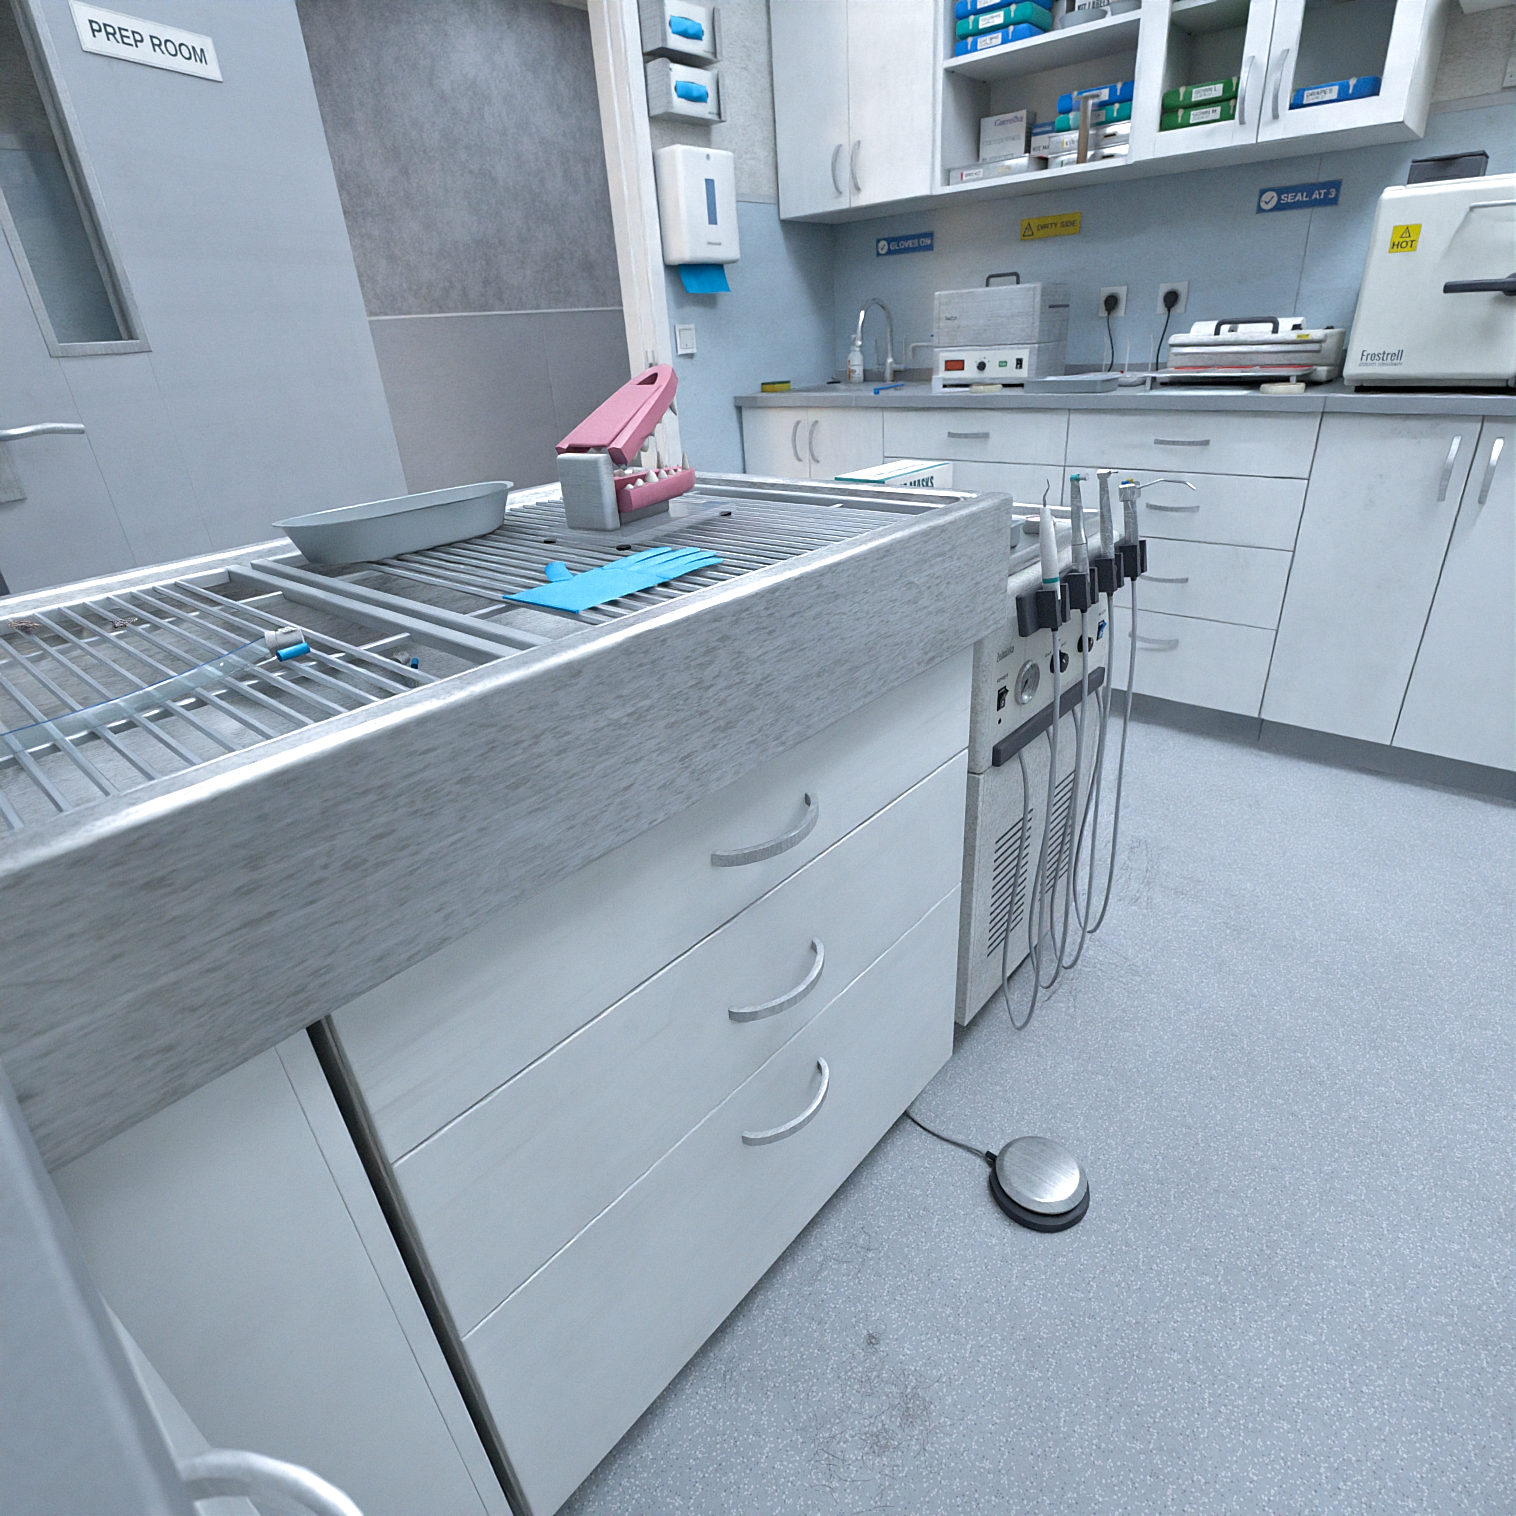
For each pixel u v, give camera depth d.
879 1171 1.230
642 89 2.398
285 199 1.755
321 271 1.856
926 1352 1.006
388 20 3.011
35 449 1.394
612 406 0.857
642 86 2.395
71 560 1.465
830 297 3.220
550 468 3.993
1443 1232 1.090
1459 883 1.737
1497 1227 1.090
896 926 1.027
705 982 0.764
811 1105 0.906
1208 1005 1.480
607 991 0.669
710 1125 0.830
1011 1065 1.390
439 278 3.390
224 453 1.701
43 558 1.424
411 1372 0.614
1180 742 2.379
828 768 0.825
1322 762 2.228
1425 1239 1.084
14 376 1.354
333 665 0.574
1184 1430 0.915
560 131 3.604
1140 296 2.567
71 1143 0.382
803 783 0.800
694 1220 0.853
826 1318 1.049
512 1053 0.610
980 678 1.077
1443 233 1.670
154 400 1.563
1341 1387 0.940
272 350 1.771
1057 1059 1.395
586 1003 0.654
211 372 1.656
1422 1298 1.019
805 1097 0.964
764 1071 0.881
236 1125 0.467
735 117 2.680
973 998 1.333
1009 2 2.262
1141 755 2.324
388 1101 0.540
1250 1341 0.991
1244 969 1.554
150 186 1.508
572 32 3.528
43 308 1.377
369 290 3.207
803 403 2.798
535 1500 0.771
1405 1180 1.160
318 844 0.435
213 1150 0.461
